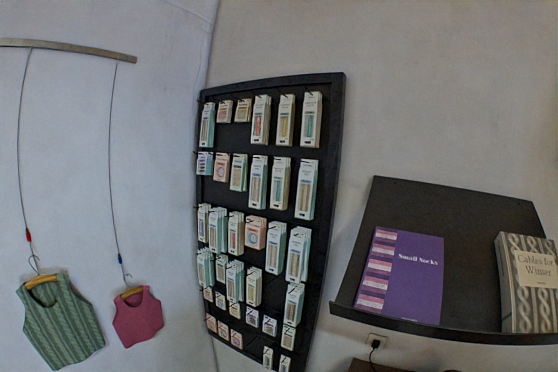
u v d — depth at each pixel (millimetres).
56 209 531
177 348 1111
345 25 709
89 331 576
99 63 571
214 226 1019
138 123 803
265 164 909
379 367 751
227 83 1014
